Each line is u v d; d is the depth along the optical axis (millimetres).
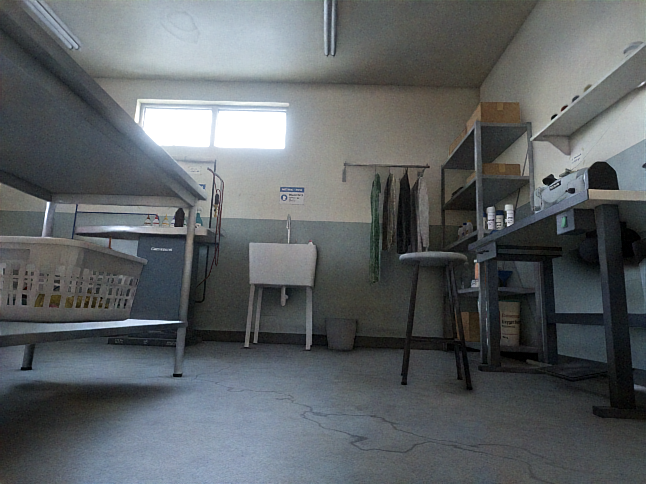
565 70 2640
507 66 3528
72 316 1344
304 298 3860
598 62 2312
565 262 2565
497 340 2420
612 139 2174
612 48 2199
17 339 843
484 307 2841
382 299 3846
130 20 3399
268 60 3872
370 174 4055
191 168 4097
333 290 3868
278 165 4087
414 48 3616
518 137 3242
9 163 1574
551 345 2409
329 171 4067
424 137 4110
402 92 4197
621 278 1422
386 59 3788
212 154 4119
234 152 4118
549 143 2803
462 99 4173
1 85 1002
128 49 3787
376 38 3504
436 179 4034
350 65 3901
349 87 4216
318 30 3432
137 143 1330
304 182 4052
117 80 4275
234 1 3144
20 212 4050
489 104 3157
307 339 3241
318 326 3814
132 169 1588
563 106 2439
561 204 1577
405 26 3345
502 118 3132
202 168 4095
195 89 4242
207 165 4100
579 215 1533
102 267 1477
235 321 3835
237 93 4227
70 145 1369
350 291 3864
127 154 1295
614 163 2153
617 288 1416
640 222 1717
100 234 3418
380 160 4077
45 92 930
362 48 3643
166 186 1627
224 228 3987
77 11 3318
